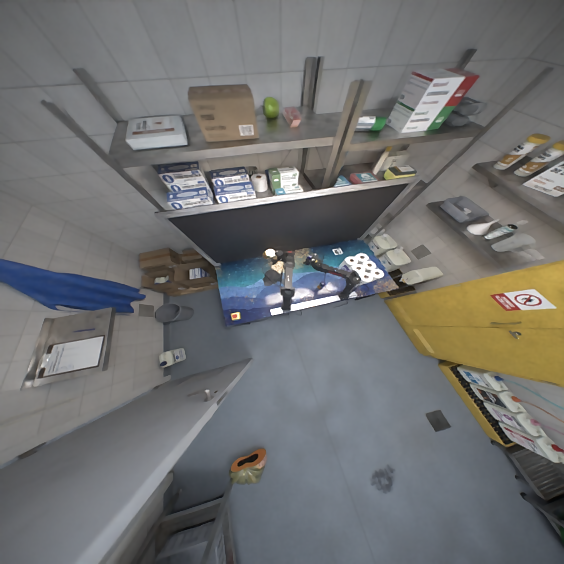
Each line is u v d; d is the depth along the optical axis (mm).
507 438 1416
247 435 1504
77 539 300
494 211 1201
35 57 582
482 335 1162
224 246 1227
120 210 1253
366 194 1006
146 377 1450
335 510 1294
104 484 425
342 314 2045
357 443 1480
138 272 1772
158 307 1890
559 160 903
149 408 960
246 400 1628
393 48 750
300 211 1025
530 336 934
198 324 1981
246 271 1457
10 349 800
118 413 1020
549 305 832
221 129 635
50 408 860
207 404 791
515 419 1317
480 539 1230
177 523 1113
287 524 1261
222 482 1364
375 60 775
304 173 1243
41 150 823
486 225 1142
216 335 1921
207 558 877
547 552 1203
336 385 1690
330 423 1546
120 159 611
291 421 1552
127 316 1469
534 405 1220
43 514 378
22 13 508
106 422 908
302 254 1548
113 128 803
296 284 1397
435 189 1512
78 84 657
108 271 1437
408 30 708
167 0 537
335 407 1604
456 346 1372
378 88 879
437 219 1578
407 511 1293
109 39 580
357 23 662
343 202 1032
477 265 1400
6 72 598
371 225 1416
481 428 1532
